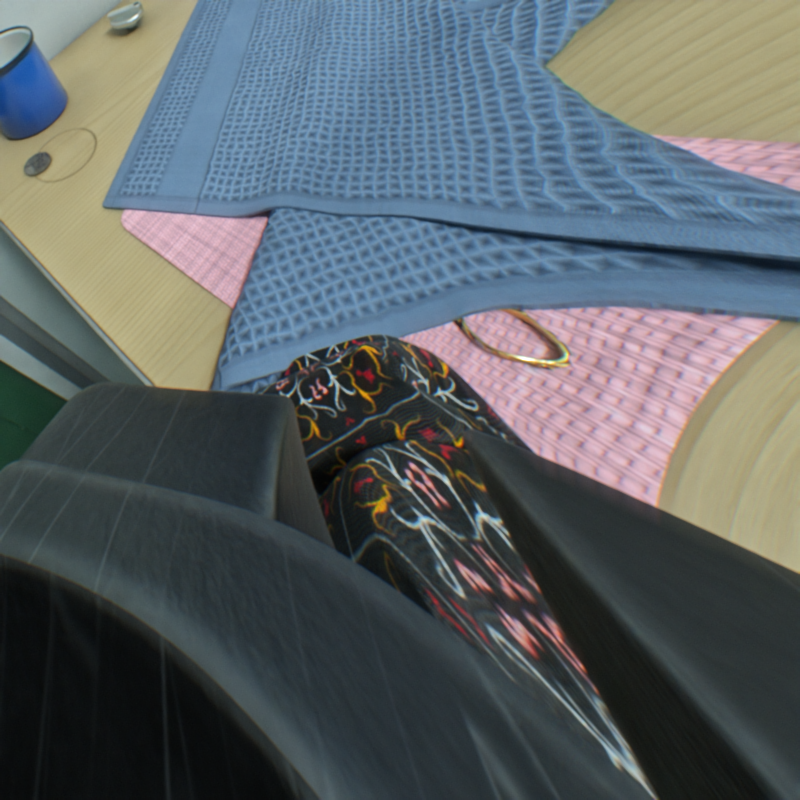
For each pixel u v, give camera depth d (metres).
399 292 0.198
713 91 0.231
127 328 0.251
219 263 0.255
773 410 0.171
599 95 0.241
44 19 0.518
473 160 0.222
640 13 0.268
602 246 0.194
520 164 0.214
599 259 0.191
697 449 0.166
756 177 0.206
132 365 0.235
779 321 0.181
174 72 0.406
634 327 0.180
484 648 0.103
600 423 0.168
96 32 0.538
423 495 0.128
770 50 0.239
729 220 0.185
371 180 0.240
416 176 0.227
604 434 0.167
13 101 0.402
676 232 0.185
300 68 0.330
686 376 0.173
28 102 0.408
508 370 0.176
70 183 0.360
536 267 0.193
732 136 0.218
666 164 0.200
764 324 0.180
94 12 0.558
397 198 0.223
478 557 0.123
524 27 0.273
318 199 0.243
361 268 0.208
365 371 0.143
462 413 0.149
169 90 0.390
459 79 0.260
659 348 0.177
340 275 0.209
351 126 0.272
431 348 0.186
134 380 0.919
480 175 0.216
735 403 0.171
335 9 0.356
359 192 0.238
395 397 0.142
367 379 0.143
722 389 0.173
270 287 0.215
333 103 0.288
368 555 0.119
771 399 0.172
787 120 0.219
